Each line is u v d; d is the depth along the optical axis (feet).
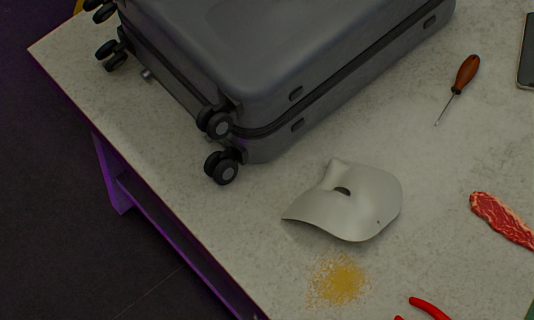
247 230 7.165
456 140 7.376
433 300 6.948
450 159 7.324
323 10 6.923
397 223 7.157
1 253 9.191
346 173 7.195
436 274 7.014
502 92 7.508
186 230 7.215
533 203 7.185
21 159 9.526
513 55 7.618
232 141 7.158
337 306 6.950
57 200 9.367
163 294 9.017
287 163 7.343
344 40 6.921
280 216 7.197
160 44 7.113
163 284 9.051
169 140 7.432
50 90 9.783
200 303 8.980
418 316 6.910
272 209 7.218
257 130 6.973
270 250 7.108
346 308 6.943
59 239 9.228
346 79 7.244
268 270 7.055
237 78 6.760
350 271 7.036
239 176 7.316
